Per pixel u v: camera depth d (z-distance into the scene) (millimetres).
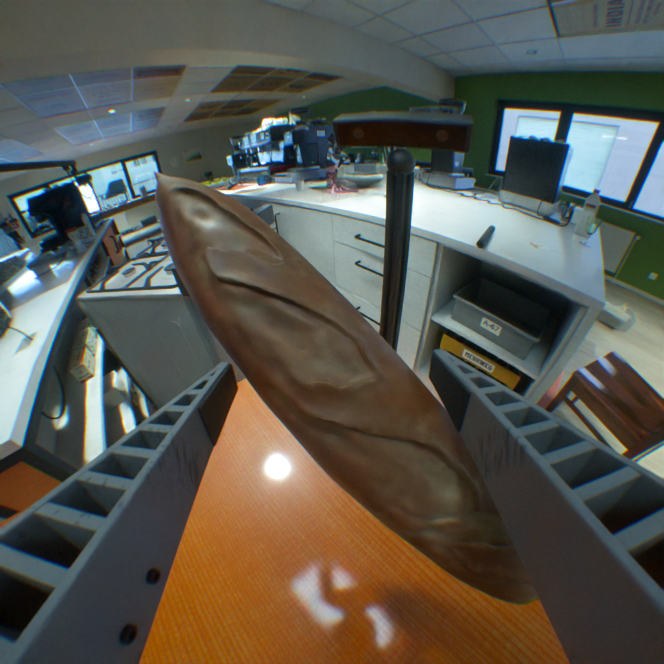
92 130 2826
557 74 1789
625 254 2196
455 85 2733
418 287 1038
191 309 614
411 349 1250
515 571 75
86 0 602
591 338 1637
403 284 286
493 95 2465
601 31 968
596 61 1341
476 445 67
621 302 2064
